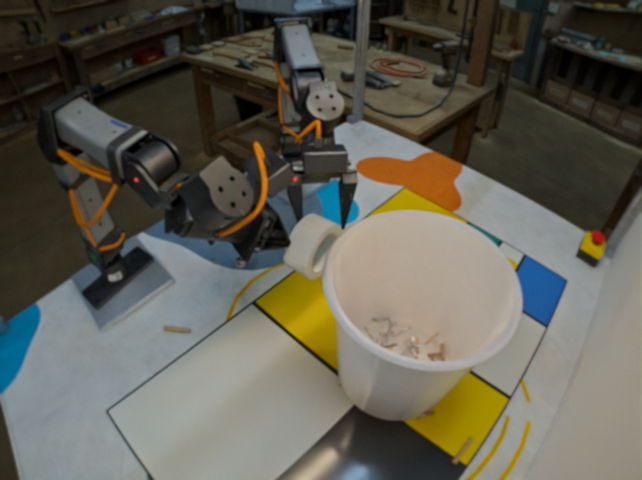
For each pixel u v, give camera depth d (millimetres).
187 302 786
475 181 1128
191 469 527
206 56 2230
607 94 3843
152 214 2396
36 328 702
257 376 665
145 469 516
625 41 3433
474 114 2010
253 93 2122
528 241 935
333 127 620
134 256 833
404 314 739
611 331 571
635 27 3325
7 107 3348
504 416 596
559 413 586
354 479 528
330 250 531
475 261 577
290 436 583
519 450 544
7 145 3319
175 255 885
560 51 4001
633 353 427
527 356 683
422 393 492
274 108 2065
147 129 3304
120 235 733
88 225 506
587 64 3823
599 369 522
